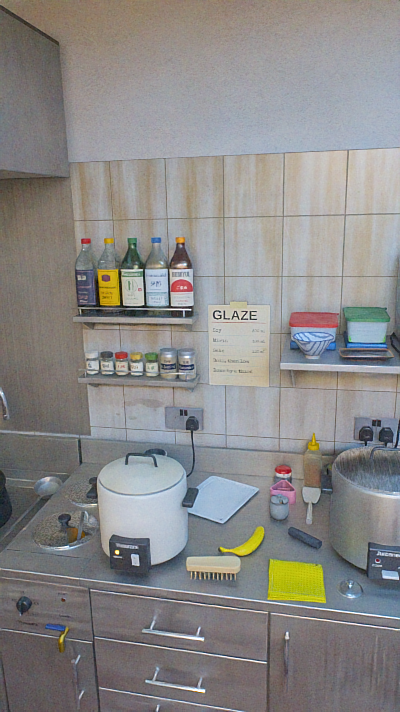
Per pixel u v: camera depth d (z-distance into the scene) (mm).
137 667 1551
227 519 1764
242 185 1813
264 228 1835
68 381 2144
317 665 1421
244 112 1753
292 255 1839
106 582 1492
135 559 1471
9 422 2252
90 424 2176
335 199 1764
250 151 1780
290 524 1738
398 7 1590
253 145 1773
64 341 2101
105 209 1932
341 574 1496
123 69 1795
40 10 1801
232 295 1918
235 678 1488
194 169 1832
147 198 1891
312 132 1726
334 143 1721
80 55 1812
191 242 1899
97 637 1554
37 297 2076
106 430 2168
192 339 1992
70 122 1878
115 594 1498
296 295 1871
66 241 1993
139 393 2095
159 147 1837
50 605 1558
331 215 1779
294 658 1430
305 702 1460
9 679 1670
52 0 1785
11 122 1548
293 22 1657
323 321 1702
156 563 1519
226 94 1750
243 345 1953
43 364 2147
